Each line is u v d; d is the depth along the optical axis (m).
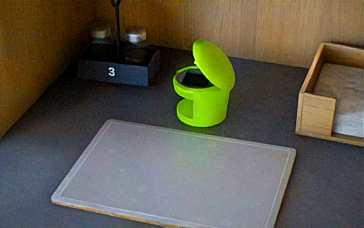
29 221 0.950
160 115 1.178
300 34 1.292
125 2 1.368
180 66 1.321
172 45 1.382
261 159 1.063
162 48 1.383
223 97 1.132
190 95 1.119
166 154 1.074
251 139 1.120
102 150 1.082
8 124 1.134
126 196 0.988
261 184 1.012
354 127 1.108
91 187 1.005
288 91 1.246
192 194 0.993
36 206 0.977
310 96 1.093
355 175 1.039
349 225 0.943
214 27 1.338
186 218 0.949
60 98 1.223
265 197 0.987
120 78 1.263
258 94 1.237
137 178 1.023
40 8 1.175
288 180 1.030
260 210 0.963
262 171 1.038
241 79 1.281
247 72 1.303
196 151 1.081
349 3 1.236
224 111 1.155
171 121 1.163
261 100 1.220
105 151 1.080
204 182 1.016
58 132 1.134
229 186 1.008
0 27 1.062
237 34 1.330
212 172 1.036
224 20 1.325
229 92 1.150
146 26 1.379
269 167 1.046
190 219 0.947
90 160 1.060
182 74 1.162
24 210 0.969
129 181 1.017
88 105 1.204
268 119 1.169
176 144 1.096
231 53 1.352
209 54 1.110
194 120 1.144
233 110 1.192
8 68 1.106
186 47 1.375
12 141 1.112
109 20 1.397
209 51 1.115
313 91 1.173
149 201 0.979
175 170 1.040
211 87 1.125
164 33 1.375
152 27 1.376
